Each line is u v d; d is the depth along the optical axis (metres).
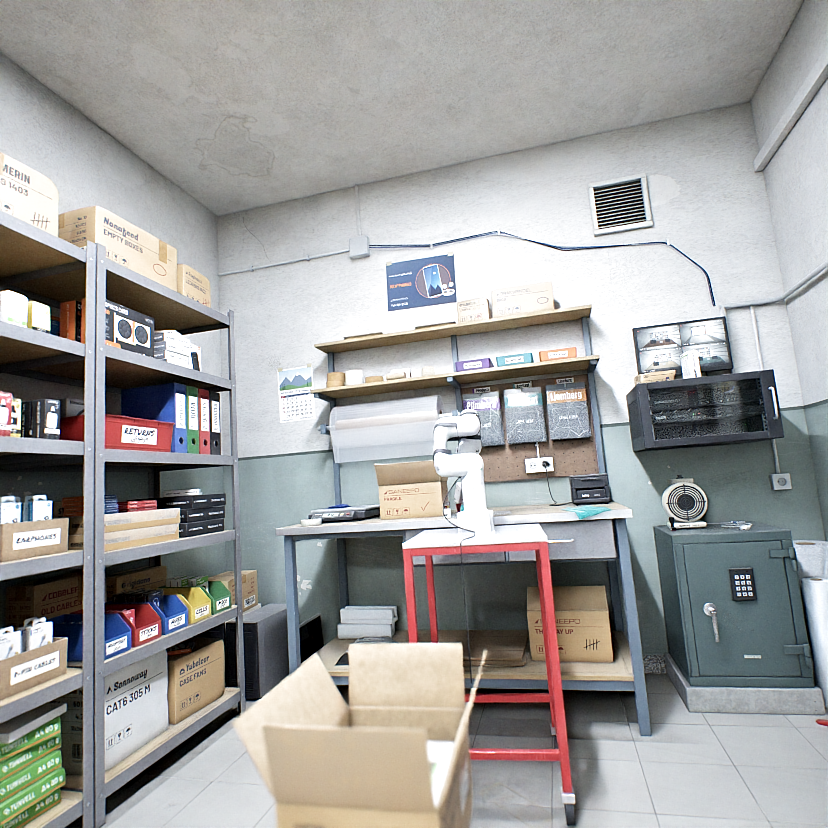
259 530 3.243
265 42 2.214
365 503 3.091
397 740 0.757
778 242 2.660
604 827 1.513
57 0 1.954
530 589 2.414
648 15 2.214
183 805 1.772
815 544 2.361
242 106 2.573
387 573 3.013
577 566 2.763
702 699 2.166
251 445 3.320
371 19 2.142
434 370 2.899
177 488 2.928
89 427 1.802
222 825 1.649
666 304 2.794
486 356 3.006
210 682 2.346
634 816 1.550
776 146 2.532
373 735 0.764
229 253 3.518
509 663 2.264
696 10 2.204
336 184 3.299
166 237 3.051
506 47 2.332
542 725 2.163
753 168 2.758
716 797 1.608
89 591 1.734
